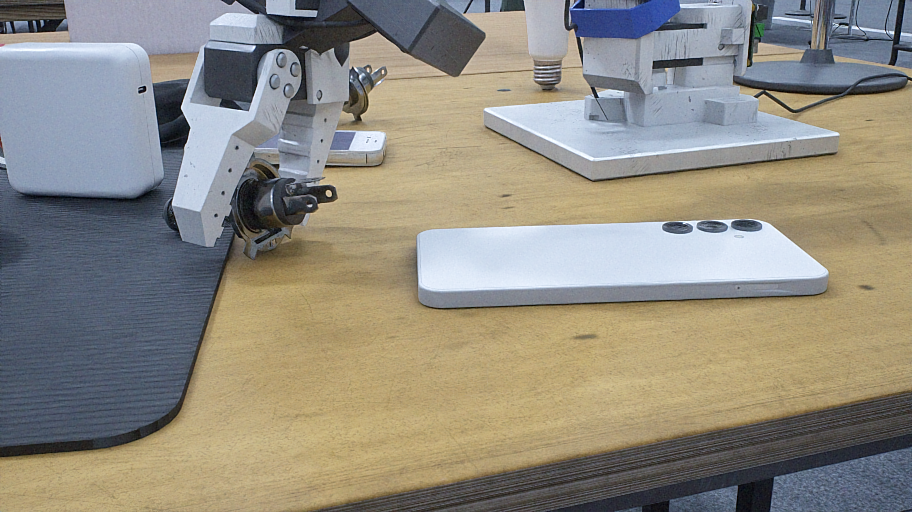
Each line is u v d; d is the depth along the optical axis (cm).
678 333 32.7
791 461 31.3
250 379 29.9
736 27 60.5
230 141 38.5
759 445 27.4
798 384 28.9
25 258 40.5
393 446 25.9
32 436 26.0
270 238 42.0
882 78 79.5
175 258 40.2
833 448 28.4
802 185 51.0
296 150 43.8
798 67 83.3
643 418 27.1
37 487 24.2
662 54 59.3
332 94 42.8
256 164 41.5
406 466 24.9
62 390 28.7
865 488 146.5
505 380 29.5
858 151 58.4
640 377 29.6
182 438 26.5
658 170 53.6
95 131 47.7
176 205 38.9
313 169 44.0
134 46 48.0
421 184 52.6
